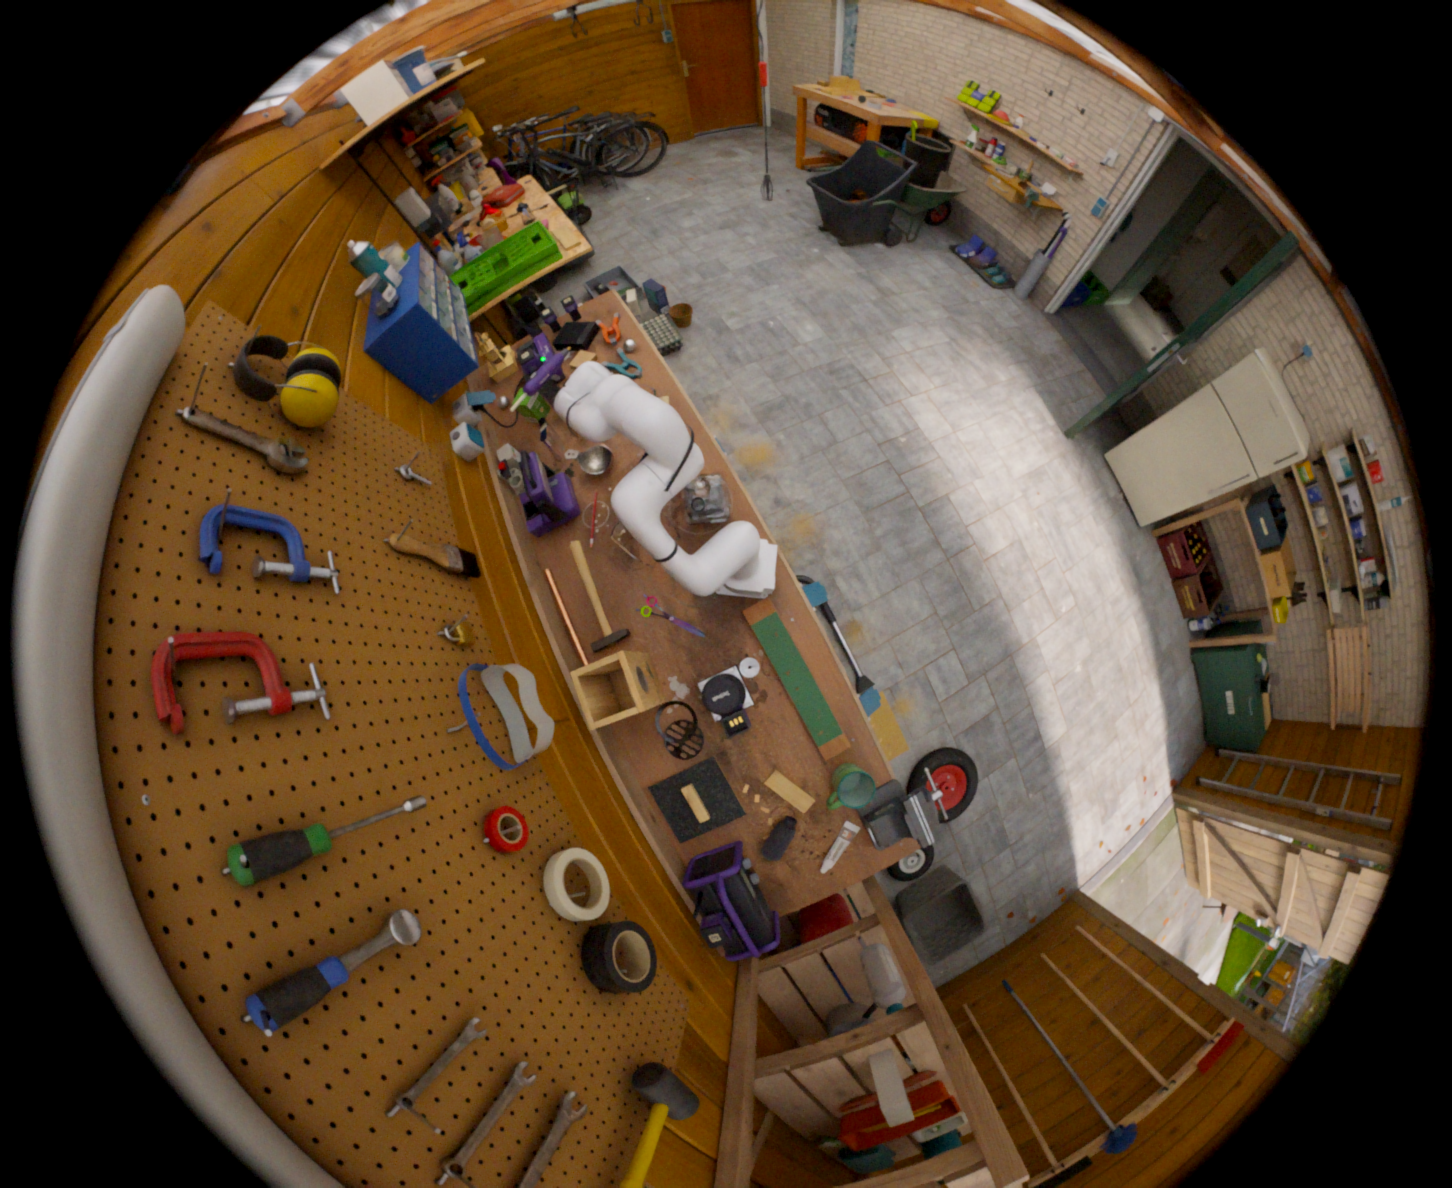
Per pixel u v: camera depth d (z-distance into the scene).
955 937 1.536
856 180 1.623
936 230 1.981
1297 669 0.722
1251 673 1.034
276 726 0.210
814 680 0.953
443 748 0.435
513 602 0.859
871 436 1.908
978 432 1.858
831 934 0.921
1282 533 0.668
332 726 0.279
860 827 0.937
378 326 0.495
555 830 0.573
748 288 2.043
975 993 1.423
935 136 1.205
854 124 1.328
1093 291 1.610
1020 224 1.394
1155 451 1.299
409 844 0.307
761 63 0.403
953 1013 1.375
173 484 0.107
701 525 1.023
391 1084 0.103
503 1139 0.131
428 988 0.215
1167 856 1.500
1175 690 1.612
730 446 1.967
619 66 1.065
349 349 0.452
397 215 0.660
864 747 0.951
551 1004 0.331
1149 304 1.730
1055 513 1.788
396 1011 0.167
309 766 0.232
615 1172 0.166
